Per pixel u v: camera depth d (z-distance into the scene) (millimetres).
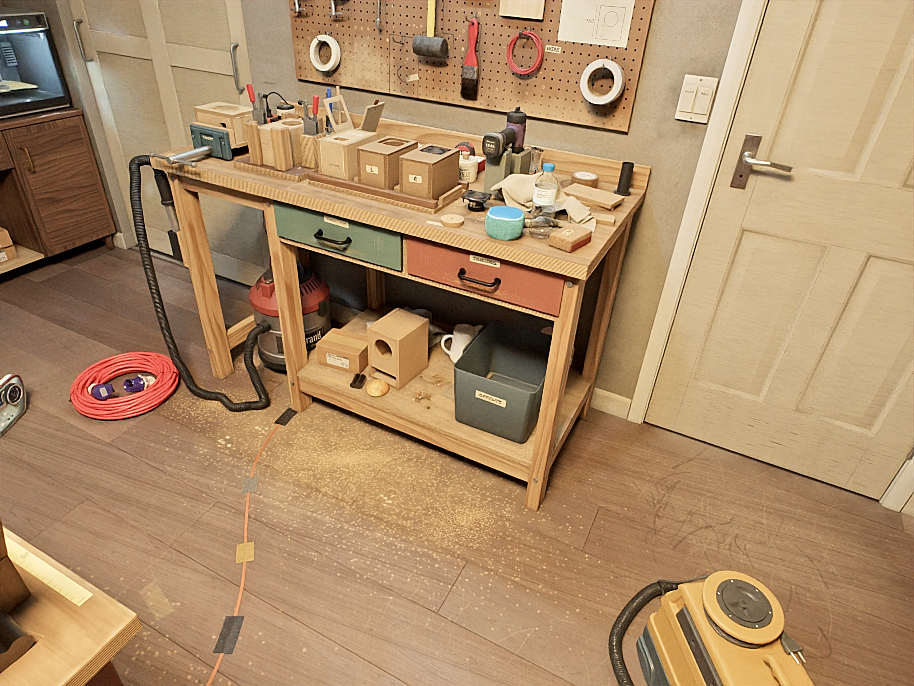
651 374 2099
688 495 1936
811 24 1445
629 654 1482
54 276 2956
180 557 1653
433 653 1460
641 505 1890
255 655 1436
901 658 1507
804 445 1976
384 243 1601
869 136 1506
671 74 1631
